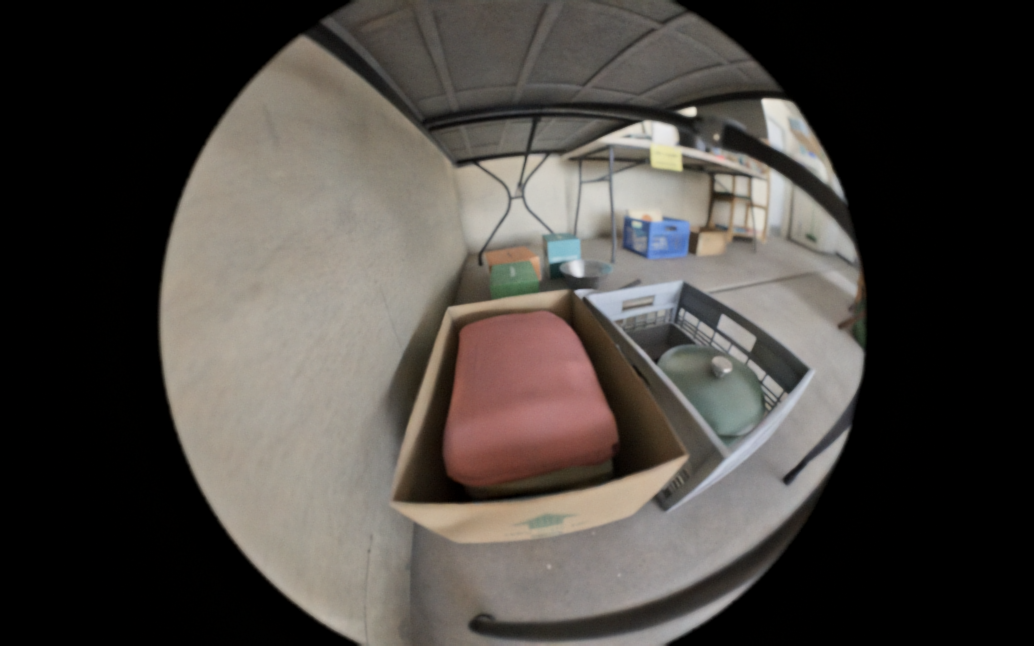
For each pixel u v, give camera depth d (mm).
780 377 270
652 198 1841
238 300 110
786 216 1969
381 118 383
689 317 731
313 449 167
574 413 253
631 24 127
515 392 285
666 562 187
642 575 182
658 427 220
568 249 1118
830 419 184
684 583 140
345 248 287
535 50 233
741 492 225
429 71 263
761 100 141
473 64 270
